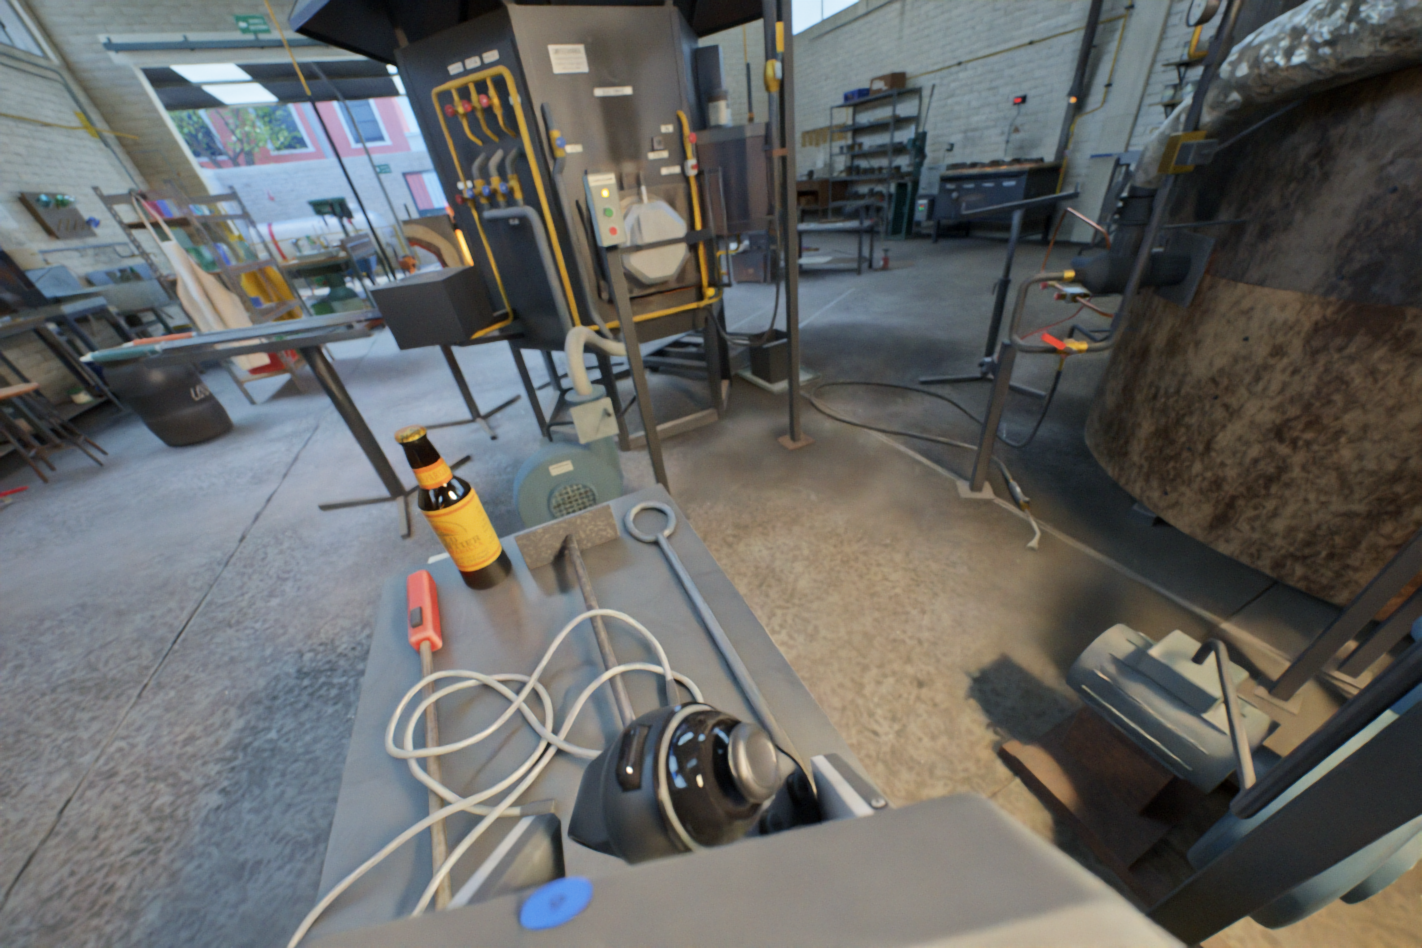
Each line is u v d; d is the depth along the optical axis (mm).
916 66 6733
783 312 4397
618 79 1710
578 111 1696
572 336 1457
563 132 1702
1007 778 1006
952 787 1002
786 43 1491
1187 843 882
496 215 1847
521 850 96
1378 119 888
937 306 4004
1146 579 1397
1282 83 910
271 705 1367
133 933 947
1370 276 938
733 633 513
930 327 3560
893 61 7036
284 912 948
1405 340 920
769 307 4606
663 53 1739
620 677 452
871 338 3499
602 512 645
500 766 420
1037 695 1145
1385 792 362
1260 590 1322
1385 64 801
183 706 1399
